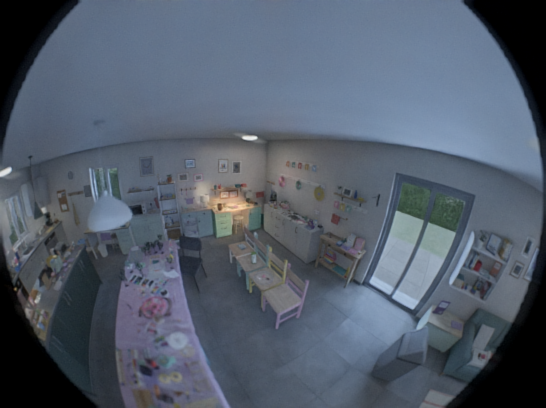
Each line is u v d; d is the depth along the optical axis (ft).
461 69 0.338
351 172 8.426
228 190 14.470
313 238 10.184
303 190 11.986
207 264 9.943
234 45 0.930
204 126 5.705
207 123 5.034
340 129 4.998
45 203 3.856
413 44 0.466
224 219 13.082
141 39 0.535
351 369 3.405
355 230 8.550
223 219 13.058
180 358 2.424
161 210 10.873
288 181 13.368
